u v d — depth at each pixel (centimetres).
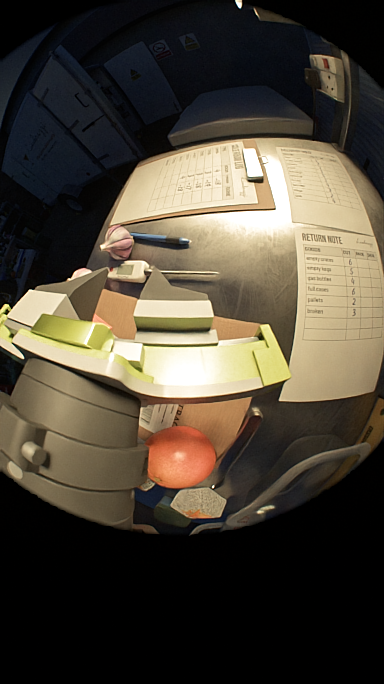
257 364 5.3
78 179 177.8
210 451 7.3
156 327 7.1
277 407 9.8
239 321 15.2
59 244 246.8
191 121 42.6
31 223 345.2
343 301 10.8
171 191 27.7
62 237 251.9
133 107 177.4
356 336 8.5
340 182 14.5
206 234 21.4
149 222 27.2
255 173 20.6
